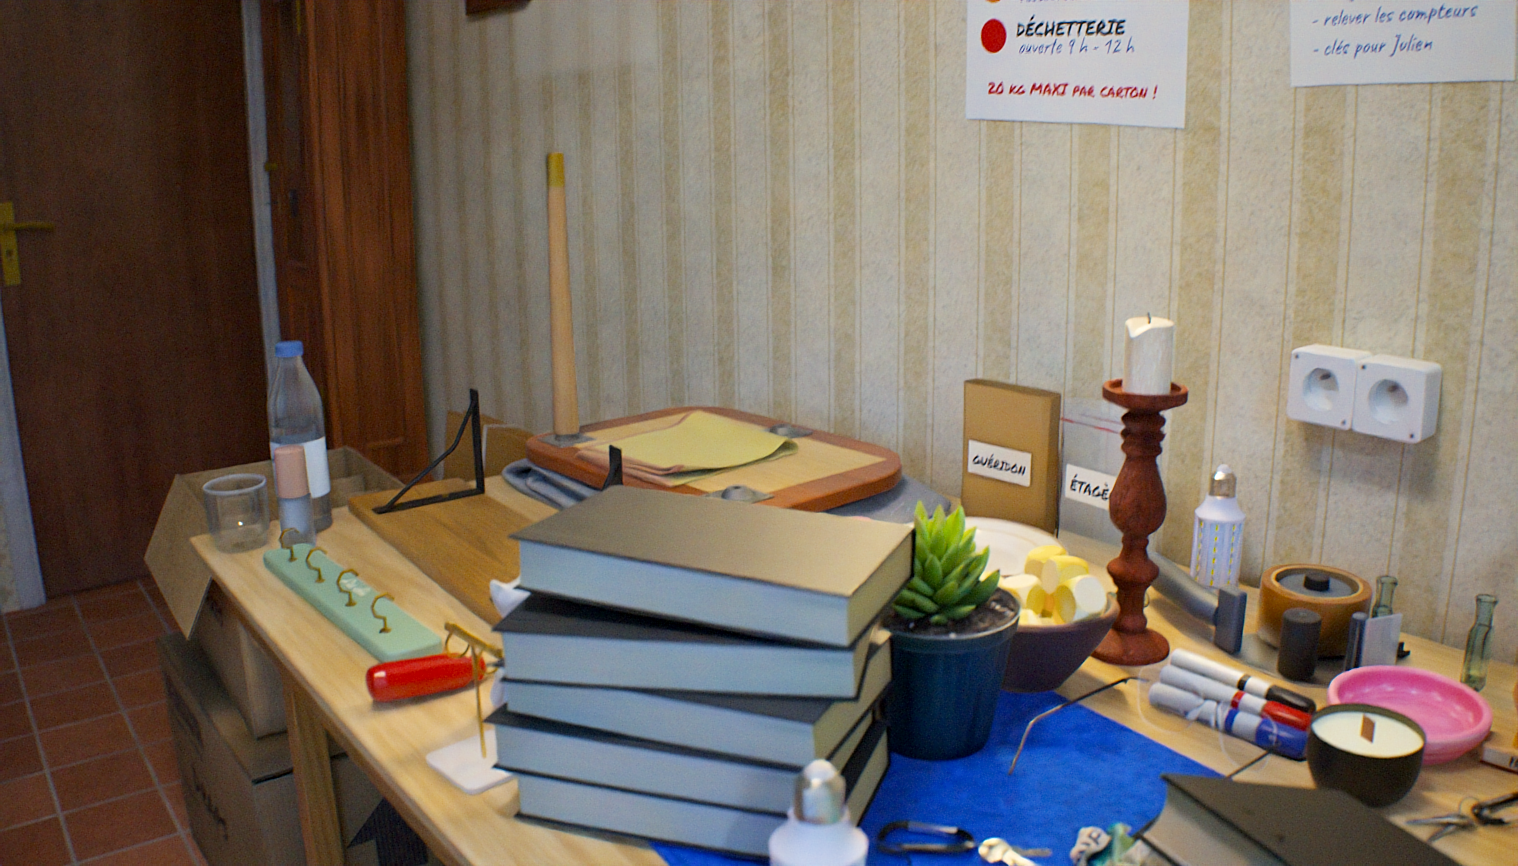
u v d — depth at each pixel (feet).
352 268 8.389
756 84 5.462
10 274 9.705
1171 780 1.902
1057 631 2.868
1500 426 3.078
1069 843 2.369
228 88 10.652
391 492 4.724
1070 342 4.282
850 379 5.266
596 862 2.371
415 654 3.297
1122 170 3.983
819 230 5.277
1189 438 3.935
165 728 8.041
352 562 4.107
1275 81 3.470
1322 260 3.448
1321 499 3.567
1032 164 4.289
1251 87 3.539
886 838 2.417
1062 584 2.912
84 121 9.891
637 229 6.436
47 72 9.611
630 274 6.557
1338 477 3.510
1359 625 2.990
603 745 2.390
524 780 2.502
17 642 9.410
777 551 2.375
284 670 3.816
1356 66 3.248
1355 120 3.286
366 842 5.332
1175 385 3.173
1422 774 2.549
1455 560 3.234
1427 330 3.213
